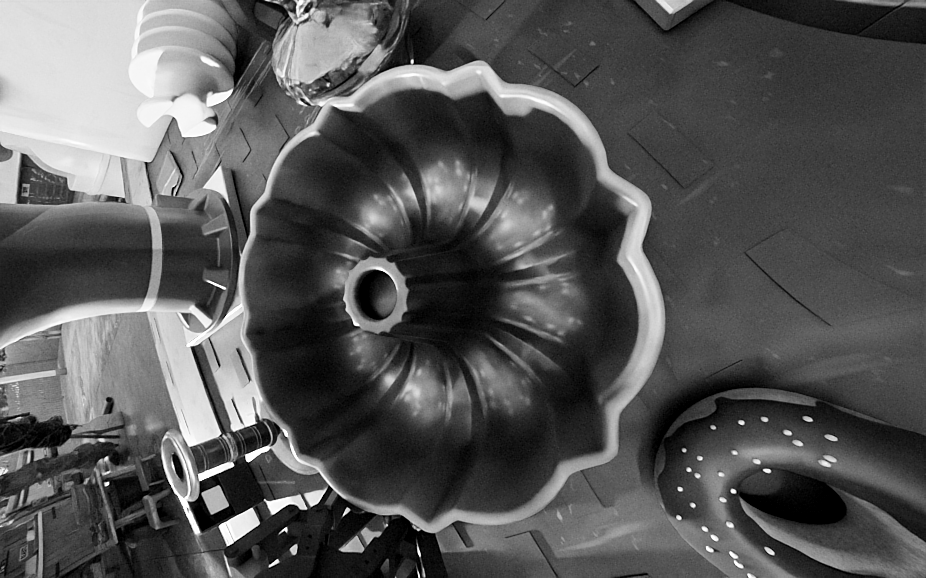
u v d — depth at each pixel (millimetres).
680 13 155
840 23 139
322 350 286
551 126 145
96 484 2376
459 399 241
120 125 537
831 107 133
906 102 126
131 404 2933
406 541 178
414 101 197
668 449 148
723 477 126
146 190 644
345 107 201
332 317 303
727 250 155
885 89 128
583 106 201
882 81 128
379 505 175
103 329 3583
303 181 252
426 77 167
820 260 133
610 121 191
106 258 301
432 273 185
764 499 143
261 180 401
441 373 249
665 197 174
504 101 146
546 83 214
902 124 125
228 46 413
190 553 2290
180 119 426
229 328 440
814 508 135
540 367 207
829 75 134
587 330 184
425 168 253
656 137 174
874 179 127
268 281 269
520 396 213
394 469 208
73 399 5609
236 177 437
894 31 133
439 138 233
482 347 229
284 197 246
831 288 131
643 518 172
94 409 4204
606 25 188
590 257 180
